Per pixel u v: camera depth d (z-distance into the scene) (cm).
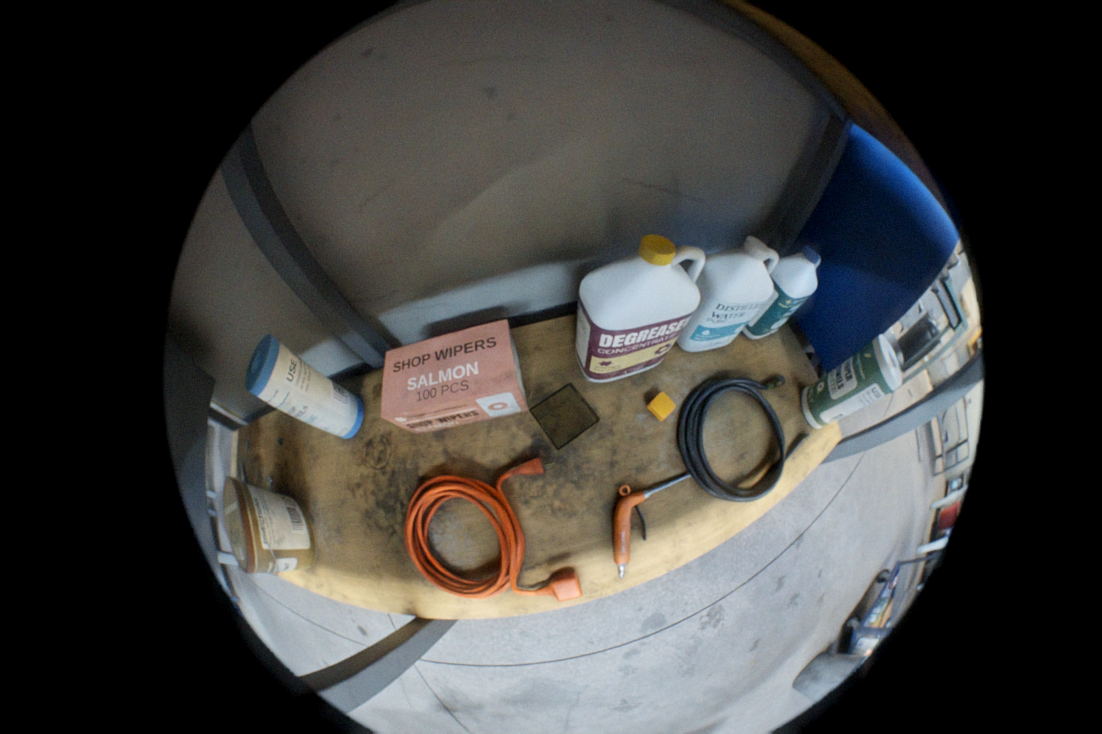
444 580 28.7
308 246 24.0
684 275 30.9
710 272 36.1
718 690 20.3
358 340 38.9
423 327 56.6
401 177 24.8
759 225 53.1
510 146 27.4
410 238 35.3
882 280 25.5
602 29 9.7
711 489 36.6
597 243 51.1
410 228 33.6
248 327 24.0
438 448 41.2
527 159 30.3
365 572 27.6
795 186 38.4
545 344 51.5
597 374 44.1
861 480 49.4
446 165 26.5
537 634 37.5
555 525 36.5
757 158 32.3
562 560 33.7
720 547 47.4
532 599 30.1
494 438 42.7
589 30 9.9
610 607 41.7
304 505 30.8
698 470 38.2
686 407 44.9
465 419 41.0
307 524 27.5
